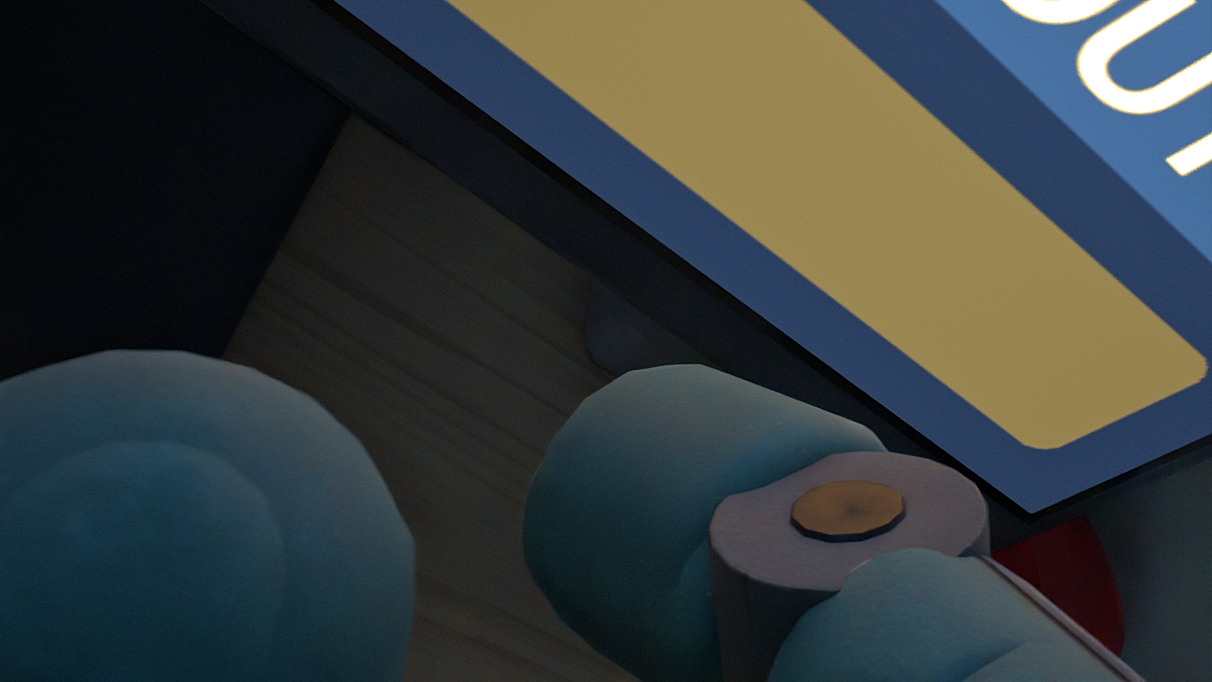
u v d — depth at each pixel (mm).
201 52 332
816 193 245
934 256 253
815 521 96
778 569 91
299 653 58
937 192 243
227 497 59
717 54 226
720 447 105
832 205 246
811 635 87
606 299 400
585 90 233
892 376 275
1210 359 267
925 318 264
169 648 54
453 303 371
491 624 330
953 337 267
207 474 59
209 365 67
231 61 338
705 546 100
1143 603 459
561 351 392
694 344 275
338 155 367
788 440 105
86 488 56
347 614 61
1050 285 256
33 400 60
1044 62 223
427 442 342
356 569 62
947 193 243
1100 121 230
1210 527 460
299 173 337
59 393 61
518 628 335
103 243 289
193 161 316
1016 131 233
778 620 90
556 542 110
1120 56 222
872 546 93
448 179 392
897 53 224
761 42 224
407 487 332
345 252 353
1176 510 474
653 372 118
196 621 55
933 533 95
